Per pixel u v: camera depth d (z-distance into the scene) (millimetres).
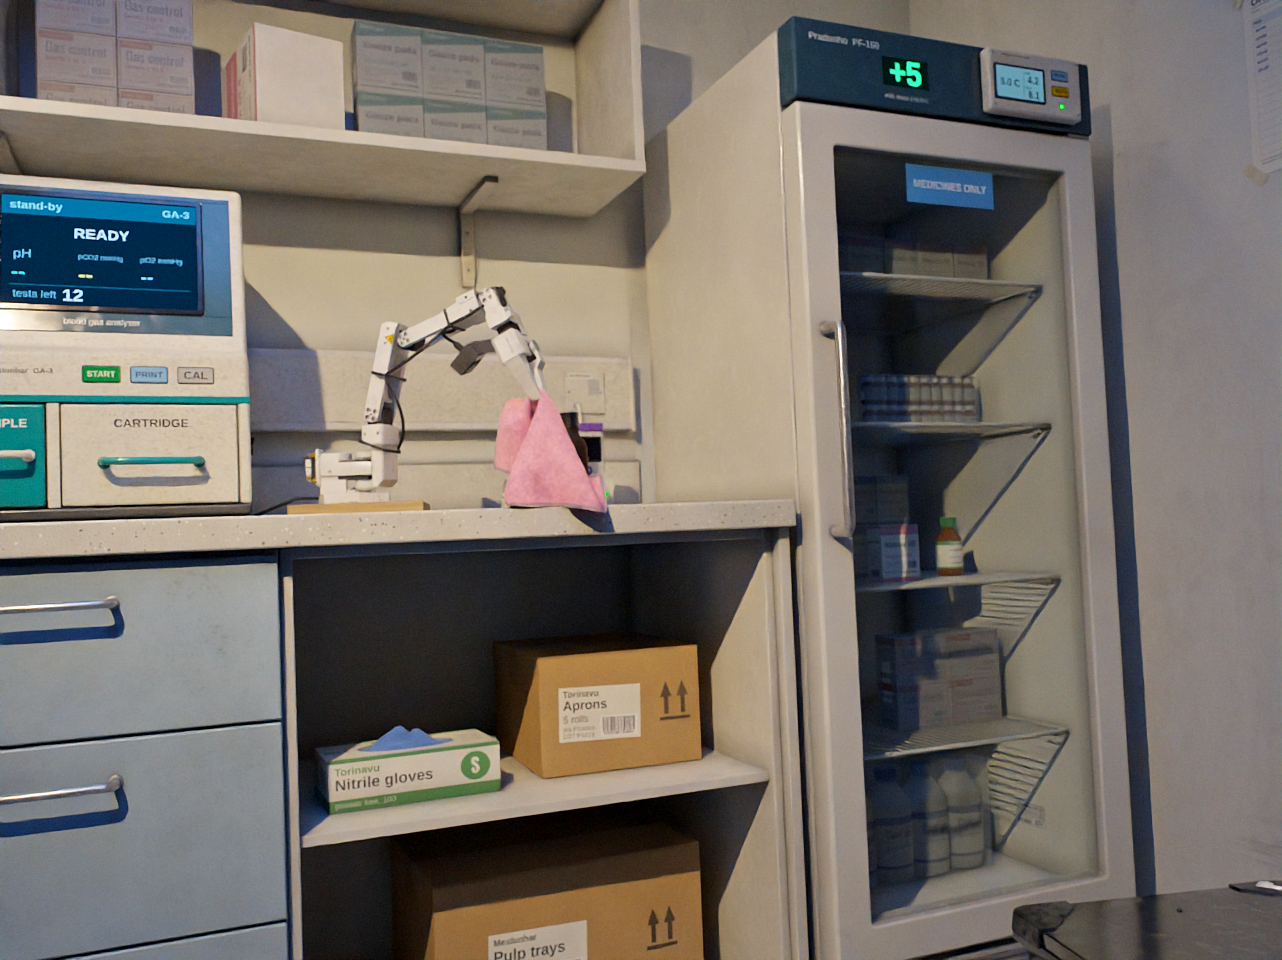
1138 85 1883
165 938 1254
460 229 2017
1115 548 1950
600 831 1764
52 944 1209
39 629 1222
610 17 1957
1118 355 1935
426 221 2003
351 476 1540
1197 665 1797
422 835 1784
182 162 1728
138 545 1247
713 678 1766
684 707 1690
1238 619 1725
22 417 1322
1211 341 1760
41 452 1327
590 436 1880
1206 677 1781
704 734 1801
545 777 1608
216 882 1277
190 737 1275
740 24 2291
